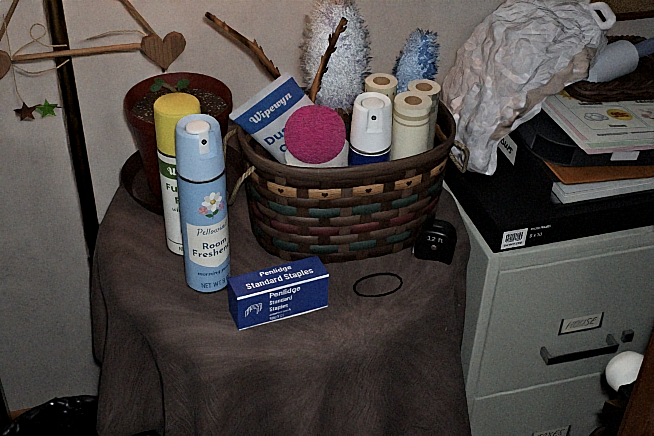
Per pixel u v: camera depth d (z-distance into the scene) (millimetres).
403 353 1242
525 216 1323
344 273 1250
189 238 1154
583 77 1292
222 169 1107
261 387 1185
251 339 1143
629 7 1686
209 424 1210
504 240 1319
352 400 1223
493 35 1305
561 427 1646
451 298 1284
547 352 1474
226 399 1196
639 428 963
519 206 1342
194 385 1205
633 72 1482
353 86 1264
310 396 1169
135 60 1493
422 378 1320
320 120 1164
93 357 1868
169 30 1477
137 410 1365
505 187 1380
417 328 1224
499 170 1417
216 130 1073
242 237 1307
